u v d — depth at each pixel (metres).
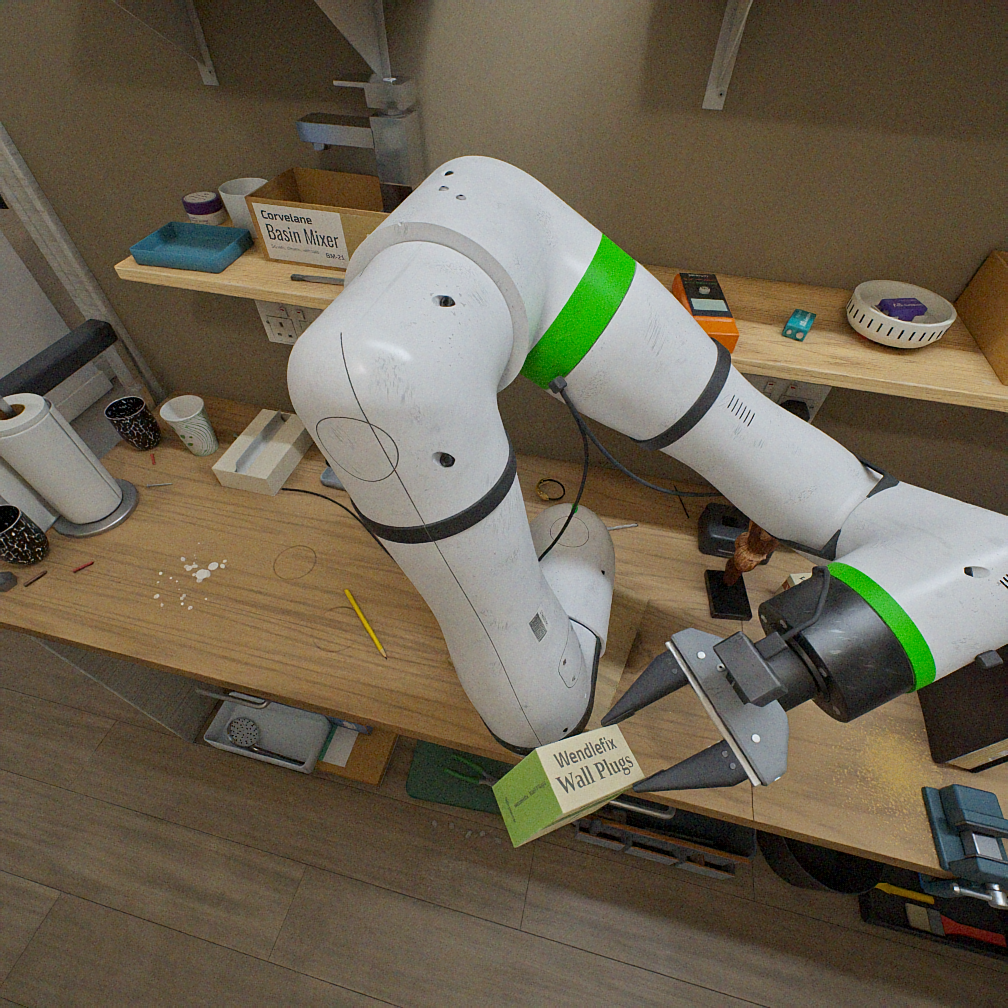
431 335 0.247
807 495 0.452
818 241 0.696
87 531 0.943
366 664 0.802
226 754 1.495
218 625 0.839
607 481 1.067
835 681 0.355
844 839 0.664
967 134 0.584
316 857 1.339
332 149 0.754
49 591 0.873
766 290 0.722
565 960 1.219
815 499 0.453
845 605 0.370
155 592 0.876
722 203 0.690
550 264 0.354
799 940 1.251
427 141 0.717
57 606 0.856
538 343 0.384
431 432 0.255
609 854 1.357
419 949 1.226
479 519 0.302
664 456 1.035
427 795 1.412
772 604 0.402
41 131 0.837
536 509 1.014
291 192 0.770
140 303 1.060
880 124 0.595
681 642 0.426
